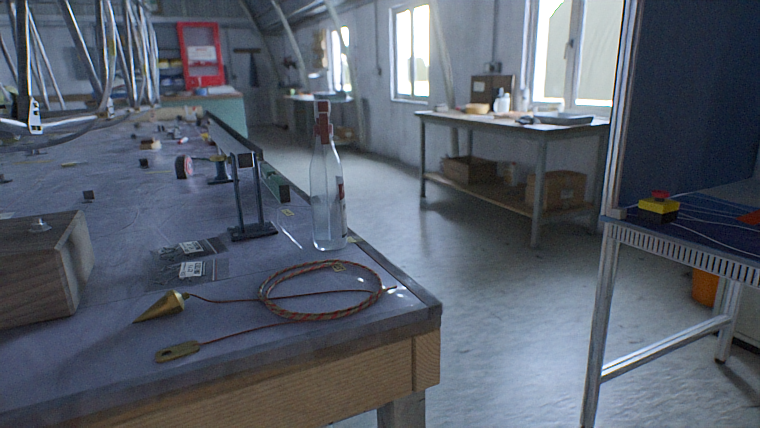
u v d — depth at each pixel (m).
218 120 2.991
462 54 4.357
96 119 1.300
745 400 1.582
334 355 0.552
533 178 3.033
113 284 0.690
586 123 2.846
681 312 2.151
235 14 10.017
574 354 1.866
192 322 0.575
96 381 0.468
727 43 1.332
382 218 3.680
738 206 1.296
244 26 10.060
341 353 0.555
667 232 1.116
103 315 0.600
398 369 0.599
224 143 0.989
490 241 3.113
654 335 1.977
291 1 7.486
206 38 6.792
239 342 0.528
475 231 3.314
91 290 0.673
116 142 2.280
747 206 1.293
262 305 0.612
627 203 1.321
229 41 10.013
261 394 0.522
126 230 0.937
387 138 6.172
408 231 3.361
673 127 1.318
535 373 1.759
